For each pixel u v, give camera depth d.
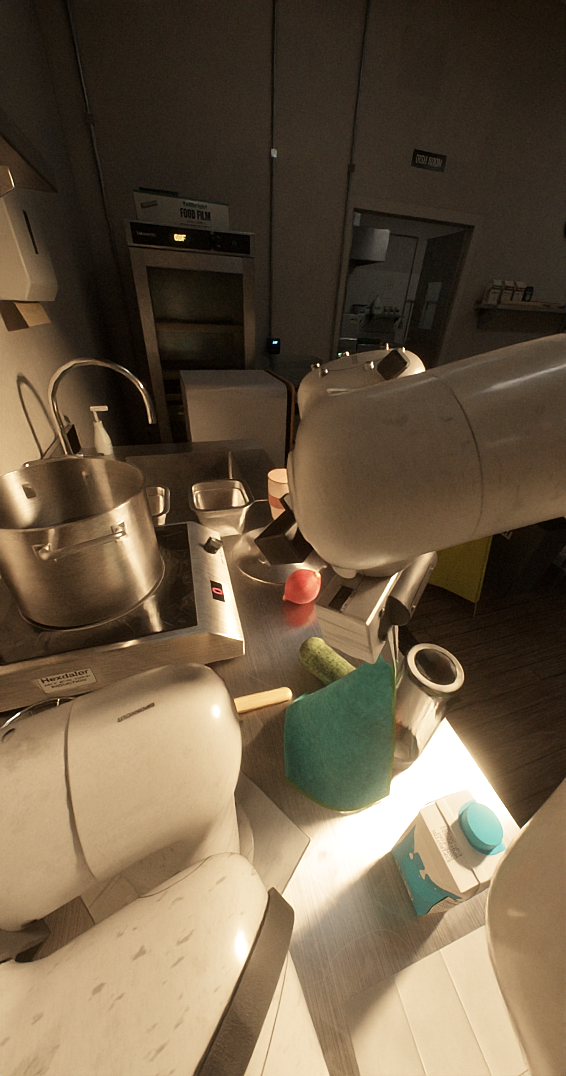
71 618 0.487
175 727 0.183
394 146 2.383
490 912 0.087
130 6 1.757
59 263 1.506
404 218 2.705
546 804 0.107
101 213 2.136
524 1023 0.068
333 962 0.316
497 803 0.426
